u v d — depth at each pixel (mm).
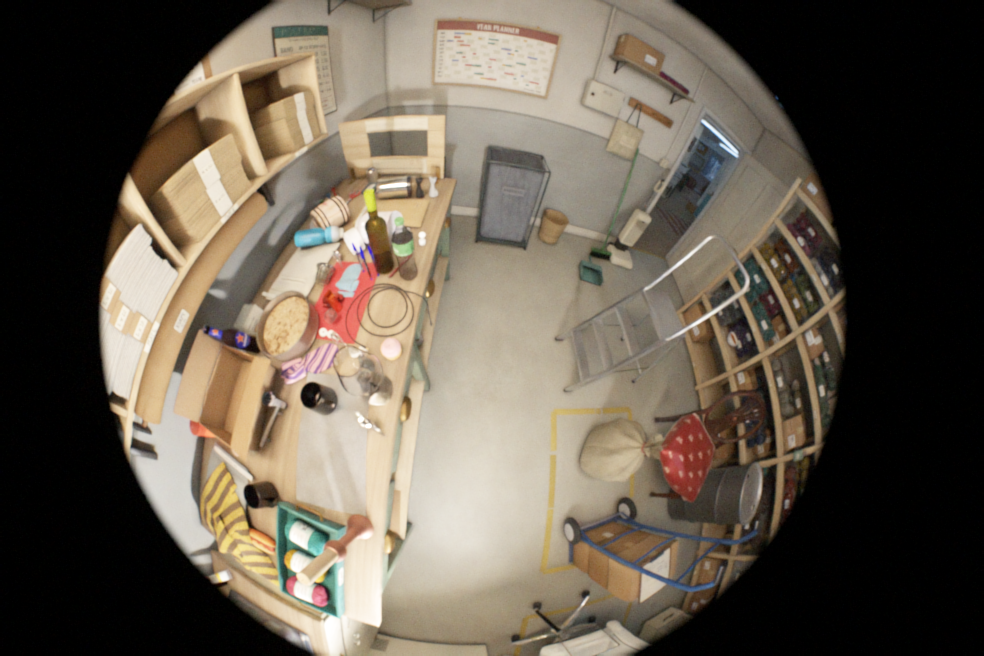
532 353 1668
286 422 491
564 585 754
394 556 580
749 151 781
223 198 298
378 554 347
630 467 895
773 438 601
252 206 482
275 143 456
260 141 424
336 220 843
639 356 1049
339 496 415
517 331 1753
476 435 1338
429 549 912
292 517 343
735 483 548
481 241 2246
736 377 1102
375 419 545
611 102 1091
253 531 256
